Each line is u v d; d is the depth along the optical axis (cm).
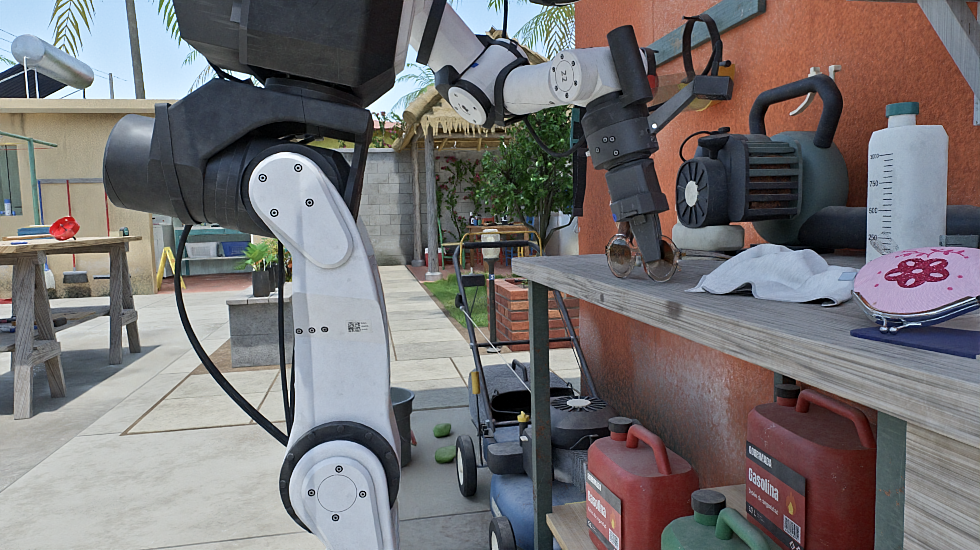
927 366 38.0
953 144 112.1
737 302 65.8
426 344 484.6
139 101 830.9
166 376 408.1
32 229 449.6
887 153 89.3
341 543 76.2
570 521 139.5
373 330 78.6
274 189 73.2
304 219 73.9
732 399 184.6
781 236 133.8
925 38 116.7
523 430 201.0
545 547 143.9
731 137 124.9
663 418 229.3
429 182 951.1
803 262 73.4
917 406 38.0
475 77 103.9
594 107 85.1
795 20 151.0
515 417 302.2
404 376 389.5
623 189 83.6
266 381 386.4
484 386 239.6
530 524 176.5
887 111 91.7
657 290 77.4
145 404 346.0
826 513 109.0
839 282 67.2
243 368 424.3
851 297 64.7
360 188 83.4
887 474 44.4
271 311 428.1
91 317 424.3
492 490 199.9
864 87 131.3
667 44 208.8
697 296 71.2
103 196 863.5
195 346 89.7
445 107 926.1
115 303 451.6
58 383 362.0
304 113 75.0
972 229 92.8
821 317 55.6
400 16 74.7
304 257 75.1
